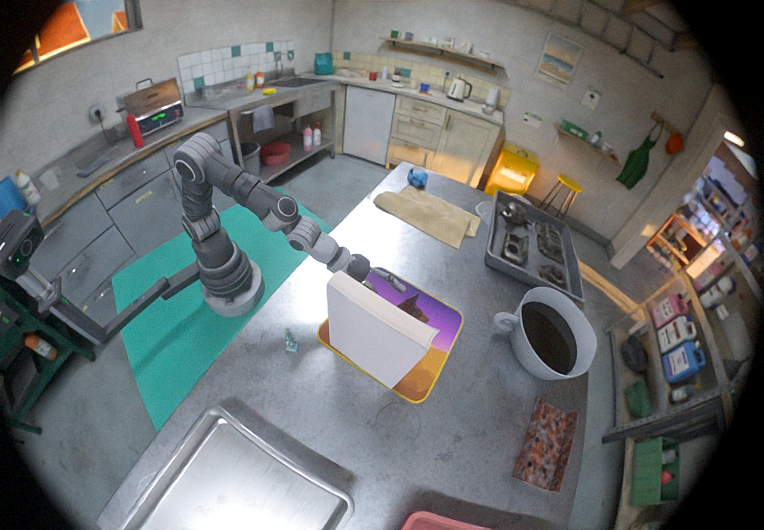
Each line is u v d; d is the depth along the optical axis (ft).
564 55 4.455
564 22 3.767
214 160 0.877
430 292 1.653
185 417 0.925
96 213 2.463
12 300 1.273
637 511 1.292
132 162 2.720
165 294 1.458
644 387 3.119
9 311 1.182
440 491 0.847
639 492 1.446
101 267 2.804
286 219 1.014
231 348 1.234
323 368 1.242
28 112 1.259
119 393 2.771
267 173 6.384
